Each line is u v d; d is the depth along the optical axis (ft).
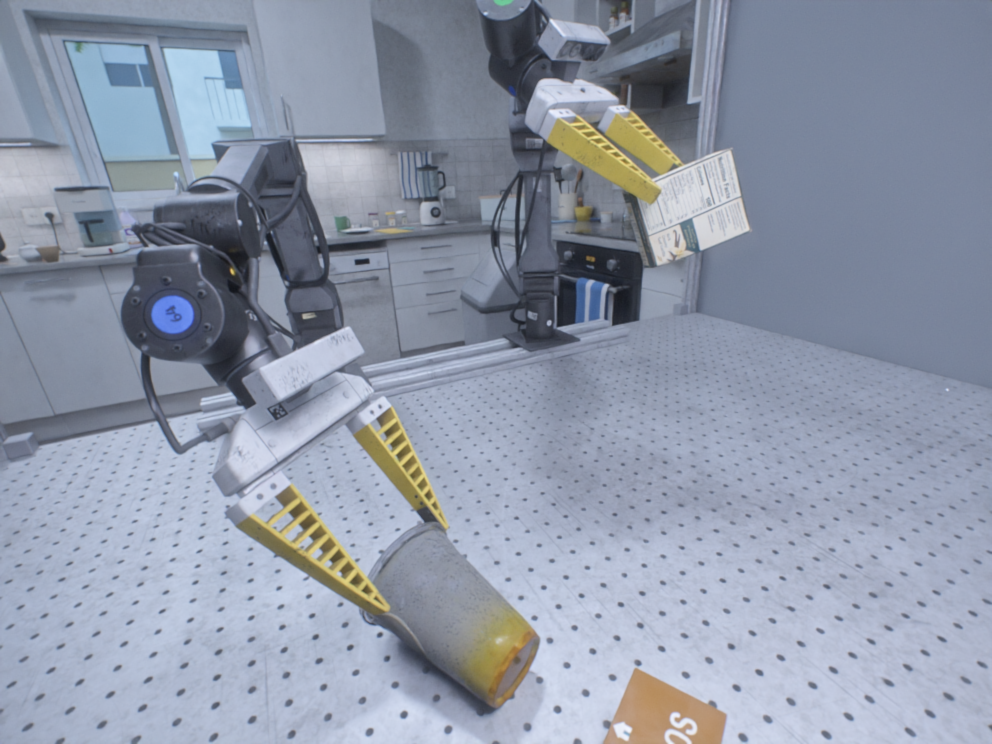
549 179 2.952
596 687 1.173
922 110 2.595
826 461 2.022
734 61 3.477
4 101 7.127
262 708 1.164
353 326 9.538
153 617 1.435
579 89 1.726
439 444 2.313
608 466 2.067
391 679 1.217
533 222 3.062
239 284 1.211
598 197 9.693
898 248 2.823
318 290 2.515
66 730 1.138
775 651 1.237
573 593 1.442
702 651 1.247
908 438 2.163
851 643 1.248
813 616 1.328
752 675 1.182
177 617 1.430
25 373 7.629
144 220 9.120
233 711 1.161
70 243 8.776
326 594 1.485
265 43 8.190
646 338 3.665
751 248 3.665
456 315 10.440
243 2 8.716
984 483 1.835
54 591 1.551
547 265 3.172
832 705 1.107
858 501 1.772
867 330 3.063
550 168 2.889
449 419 2.555
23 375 7.627
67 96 8.478
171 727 1.133
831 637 1.267
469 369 3.086
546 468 2.076
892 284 2.888
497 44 1.652
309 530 1.109
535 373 3.108
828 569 1.481
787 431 2.268
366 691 1.191
